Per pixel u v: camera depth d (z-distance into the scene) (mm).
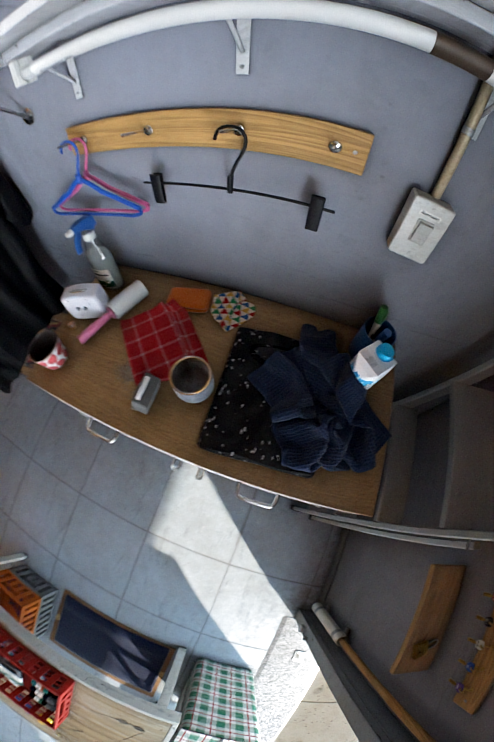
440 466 639
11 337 634
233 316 607
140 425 487
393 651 370
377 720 178
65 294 522
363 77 165
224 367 542
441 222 276
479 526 322
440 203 259
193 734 278
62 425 1301
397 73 141
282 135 273
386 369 406
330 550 1067
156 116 276
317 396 488
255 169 349
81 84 217
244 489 1209
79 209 473
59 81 201
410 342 575
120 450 1265
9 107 226
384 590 588
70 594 863
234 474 453
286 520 1141
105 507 1123
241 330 572
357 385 452
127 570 982
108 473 1205
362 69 155
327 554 1057
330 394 501
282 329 597
